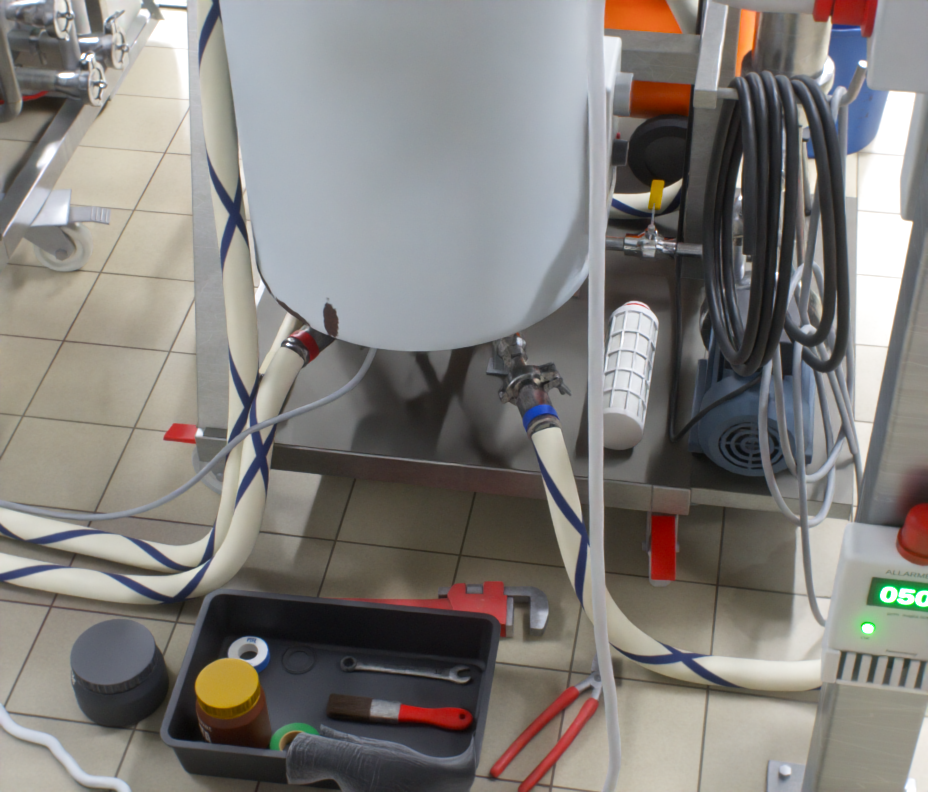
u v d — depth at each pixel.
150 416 2.588
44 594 2.328
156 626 2.281
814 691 2.173
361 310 2.030
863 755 1.818
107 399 2.619
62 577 2.302
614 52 2.002
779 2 1.245
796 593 2.295
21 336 2.736
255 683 2.056
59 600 2.319
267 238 2.069
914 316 1.399
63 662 2.239
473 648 2.205
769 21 2.231
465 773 1.990
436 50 1.770
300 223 1.984
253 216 2.096
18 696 2.200
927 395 1.454
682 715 2.150
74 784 2.097
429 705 2.167
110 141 3.144
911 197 1.436
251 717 2.060
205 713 2.059
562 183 1.984
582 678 2.198
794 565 2.332
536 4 1.784
